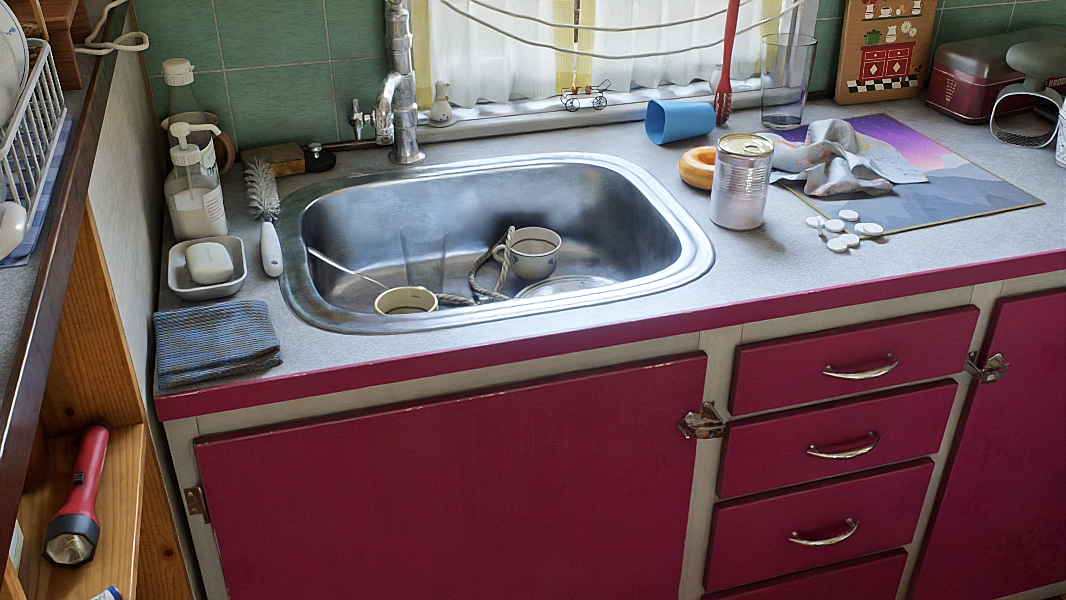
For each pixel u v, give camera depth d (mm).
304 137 1489
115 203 978
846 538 1396
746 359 1199
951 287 1231
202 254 1163
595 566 1317
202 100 1416
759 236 1283
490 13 1514
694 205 1358
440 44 1536
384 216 1436
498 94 1579
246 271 1152
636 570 1346
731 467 1293
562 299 1145
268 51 1407
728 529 1358
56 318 642
